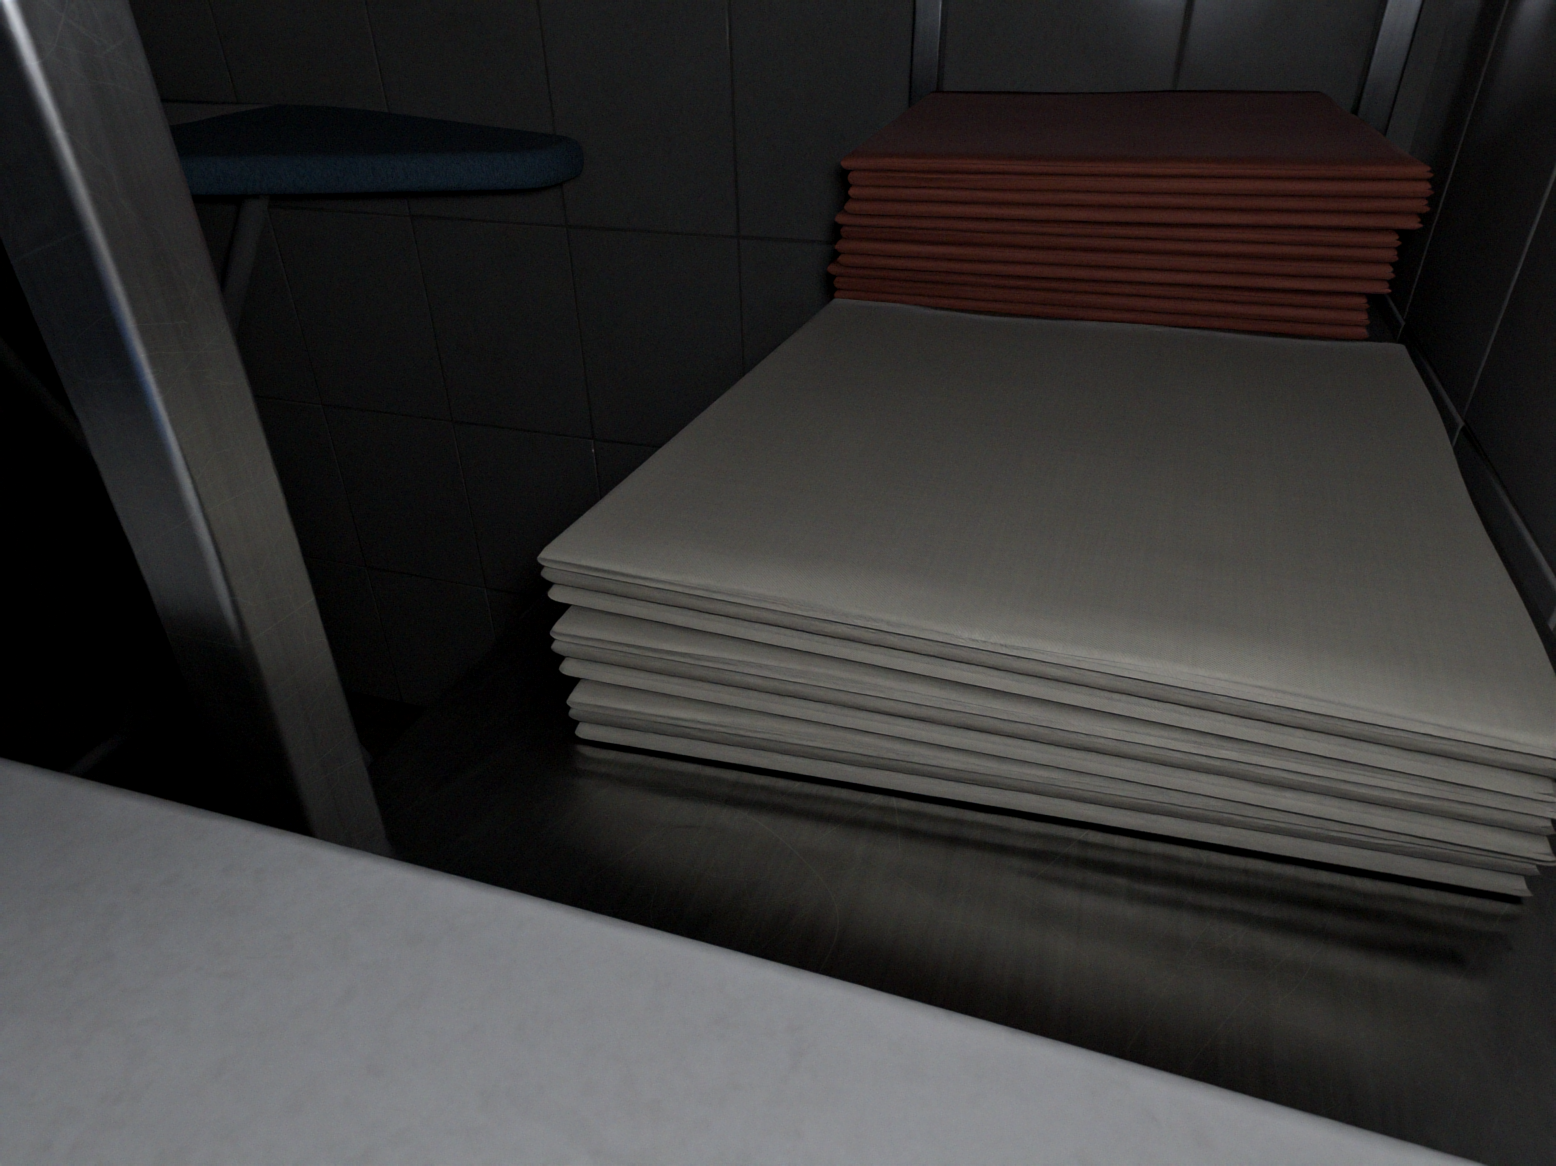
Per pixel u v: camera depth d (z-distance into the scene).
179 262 0.212
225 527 0.233
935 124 0.687
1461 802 0.260
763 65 0.975
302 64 1.131
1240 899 0.280
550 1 1.010
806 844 0.300
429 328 1.252
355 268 1.243
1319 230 0.536
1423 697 0.251
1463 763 0.251
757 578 0.304
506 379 1.252
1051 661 0.273
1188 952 0.265
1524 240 0.562
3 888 0.201
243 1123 0.159
